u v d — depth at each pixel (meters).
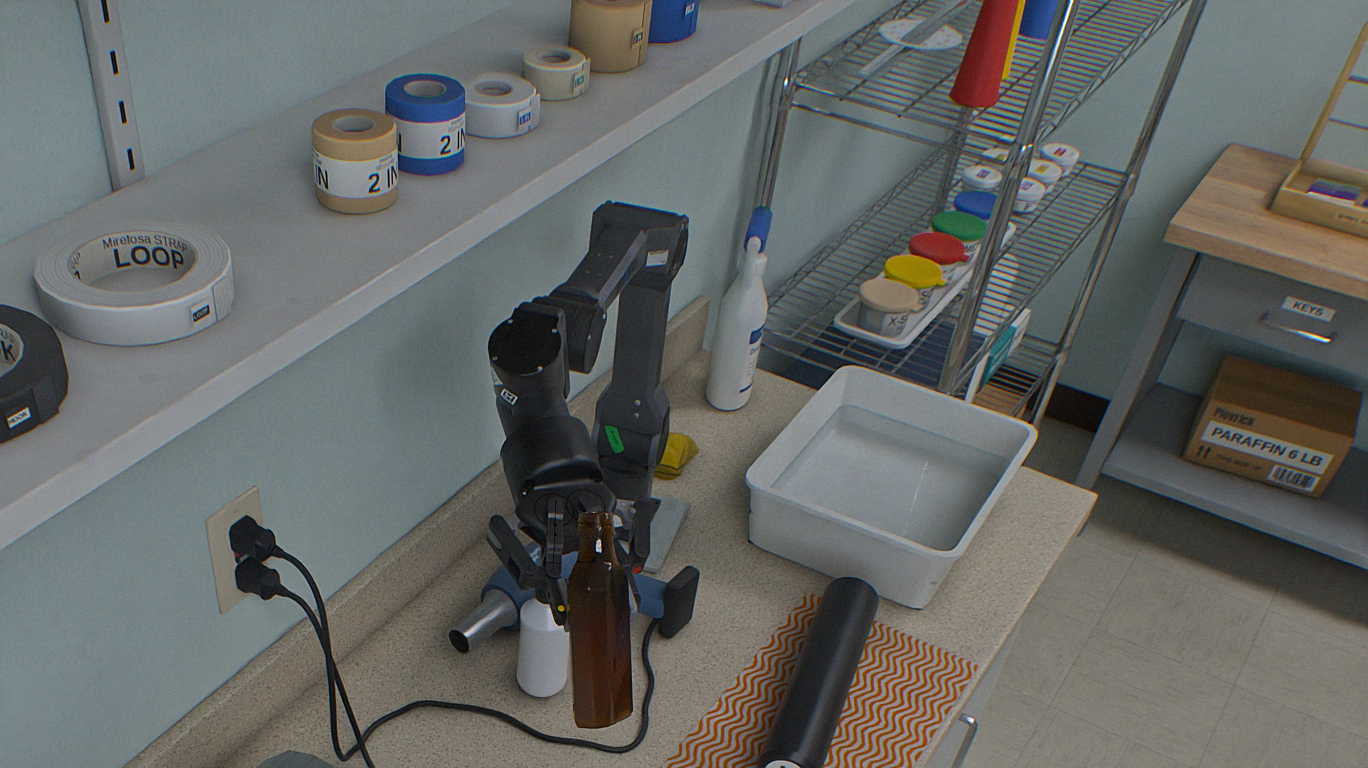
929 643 1.523
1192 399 3.199
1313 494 2.931
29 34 0.829
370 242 0.879
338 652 1.457
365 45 1.088
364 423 1.337
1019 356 3.441
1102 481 3.299
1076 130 3.041
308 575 1.208
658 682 1.465
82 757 1.200
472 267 1.373
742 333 1.745
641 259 1.235
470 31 1.147
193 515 1.176
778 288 2.082
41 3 0.826
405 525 1.498
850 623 1.444
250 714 1.363
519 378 1.003
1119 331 3.257
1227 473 2.992
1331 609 2.990
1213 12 2.756
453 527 1.550
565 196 1.465
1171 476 2.977
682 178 1.688
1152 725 2.719
